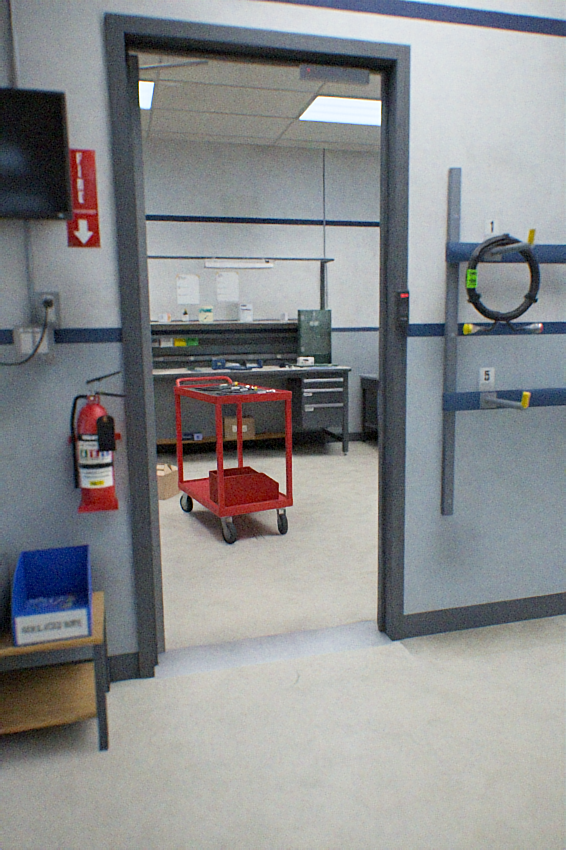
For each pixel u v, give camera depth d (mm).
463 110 2303
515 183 2396
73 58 1954
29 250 1978
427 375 2412
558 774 1759
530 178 2409
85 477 2026
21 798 1699
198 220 6264
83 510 2014
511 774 1762
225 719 2031
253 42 2071
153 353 6330
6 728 1817
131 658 2261
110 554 2194
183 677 2281
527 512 2615
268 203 6418
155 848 1528
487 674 2270
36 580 2093
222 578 3187
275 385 6700
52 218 1940
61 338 2056
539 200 2432
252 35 2067
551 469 2616
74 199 2008
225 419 6310
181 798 1690
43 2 1912
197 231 6277
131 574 2223
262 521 4126
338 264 6695
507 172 2381
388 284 2368
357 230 6697
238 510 3685
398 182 2264
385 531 2518
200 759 1843
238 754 1862
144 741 1928
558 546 2679
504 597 2644
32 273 1991
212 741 1923
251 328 6550
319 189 6532
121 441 2078
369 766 1803
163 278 6255
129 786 1738
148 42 2044
